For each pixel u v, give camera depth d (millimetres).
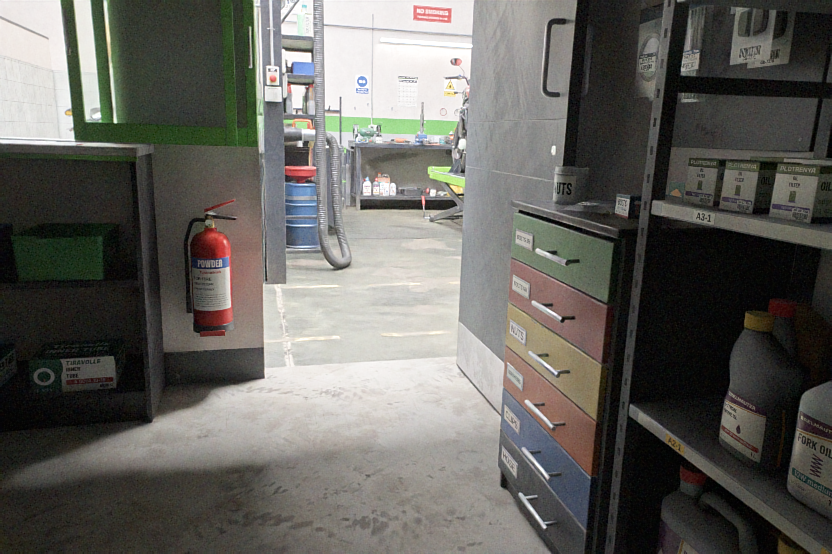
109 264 2229
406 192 8816
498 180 2347
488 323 2485
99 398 2213
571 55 1795
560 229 1471
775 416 985
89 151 2007
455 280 4637
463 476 1977
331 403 2472
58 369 2202
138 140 2324
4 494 1826
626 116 1941
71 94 2241
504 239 2304
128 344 2531
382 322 3548
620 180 1979
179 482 1900
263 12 3957
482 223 2523
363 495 1857
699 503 1209
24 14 7716
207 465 1997
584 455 1390
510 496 1877
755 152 1454
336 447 2131
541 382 1590
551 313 1431
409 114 9105
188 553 1590
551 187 1931
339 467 2006
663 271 1280
